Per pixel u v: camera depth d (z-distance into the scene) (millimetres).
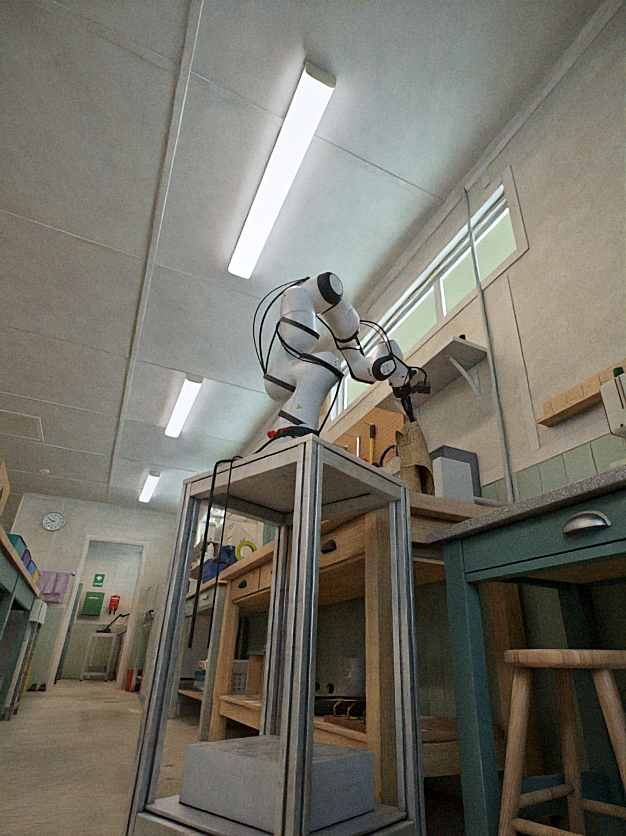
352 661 1970
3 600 2457
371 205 2516
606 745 1153
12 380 4212
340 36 1841
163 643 1058
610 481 823
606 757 1147
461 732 1047
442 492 1508
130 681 6352
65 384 4252
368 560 1371
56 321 3454
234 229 2678
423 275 2635
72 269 2986
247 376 4060
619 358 1411
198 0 1746
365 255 2825
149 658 4678
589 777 1116
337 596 2304
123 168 2361
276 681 1268
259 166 2333
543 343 1699
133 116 2133
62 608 6767
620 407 1040
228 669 2559
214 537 5866
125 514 7633
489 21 1786
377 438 2642
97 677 9601
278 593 1363
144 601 7270
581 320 1568
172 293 3160
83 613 9796
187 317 3378
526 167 1998
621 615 1241
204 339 3605
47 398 4491
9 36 1870
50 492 7073
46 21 1823
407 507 1210
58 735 2713
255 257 2767
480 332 2044
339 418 3238
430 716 1711
